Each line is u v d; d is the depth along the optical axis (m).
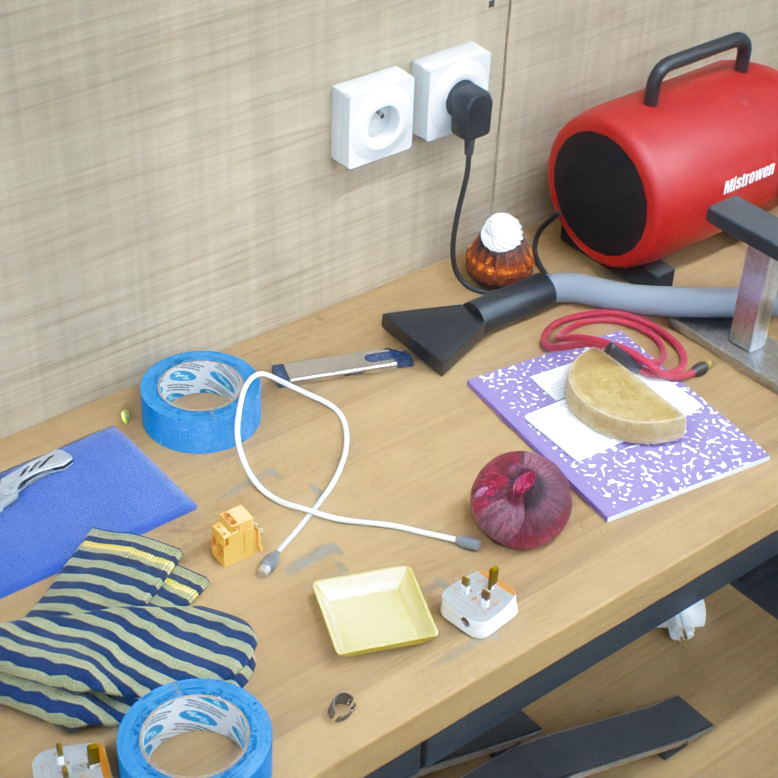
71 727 1.243
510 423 1.577
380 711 1.284
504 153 1.797
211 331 1.646
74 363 1.551
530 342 1.697
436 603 1.382
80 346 1.545
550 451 1.543
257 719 1.221
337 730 1.267
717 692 2.227
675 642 2.300
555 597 1.394
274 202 1.612
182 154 1.508
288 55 1.529
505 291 1.701
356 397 1.610
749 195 1.761
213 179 1.547
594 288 1.728
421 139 1.701
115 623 1.307
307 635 1.347
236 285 1.636
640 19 1.831
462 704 1.321
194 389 1.601
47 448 1.529
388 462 1.531
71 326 1.526
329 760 1.243
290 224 1.641
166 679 1.281
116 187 1.478
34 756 1.236
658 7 1.841
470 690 1.318
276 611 1.368
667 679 2.243
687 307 1.703
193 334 1.632
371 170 1.677
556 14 1.738
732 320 1.677
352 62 1.585
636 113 1.701
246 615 1.363
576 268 1.816
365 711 1.283
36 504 1.461
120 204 1.491
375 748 1.269
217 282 1.617
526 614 1.376
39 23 1.344
